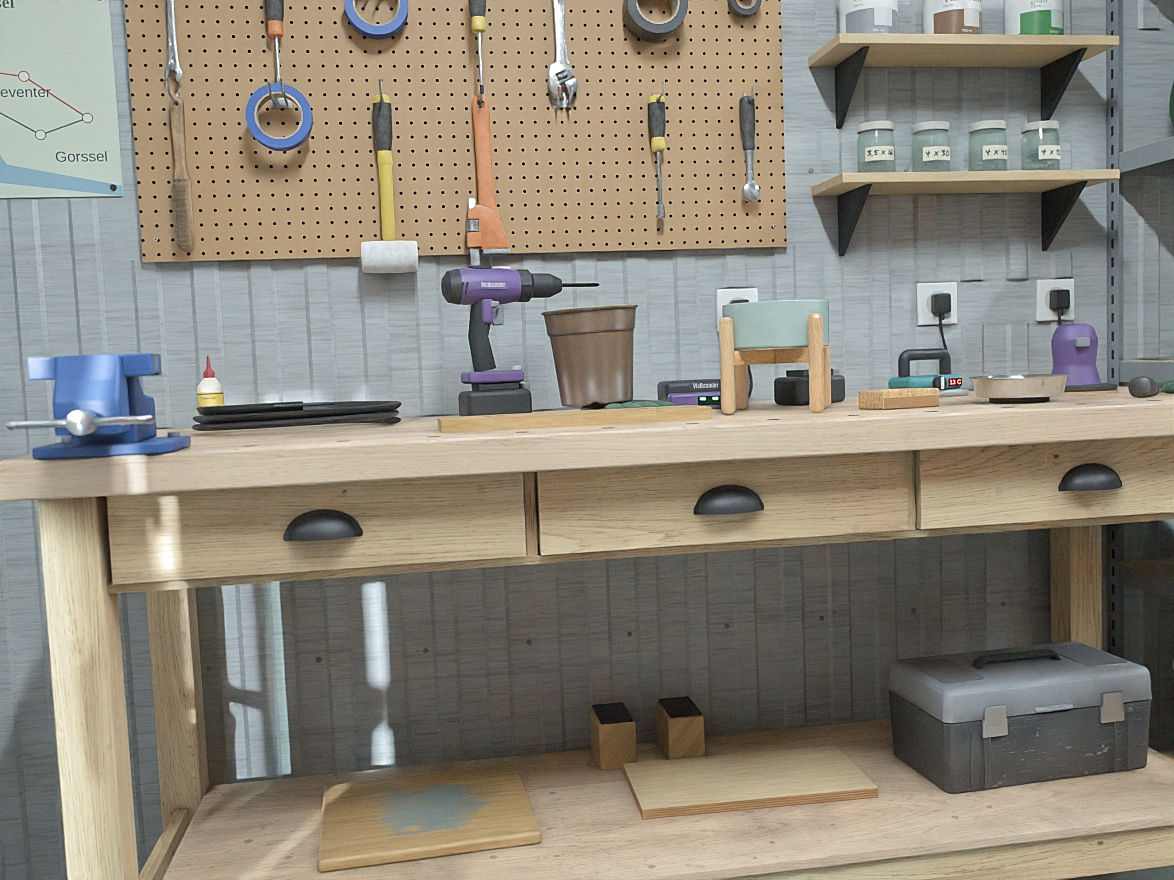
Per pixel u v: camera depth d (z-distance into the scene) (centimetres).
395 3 194.3
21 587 193.2
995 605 224.2
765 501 153.1
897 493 156.2
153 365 131.9
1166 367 206.7
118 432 128.1
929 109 213.7
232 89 190.9
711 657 215.0
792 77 209.5
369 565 144.7
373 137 195.3
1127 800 173.9
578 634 210.3
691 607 213.0
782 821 171.2
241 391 196.9
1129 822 166.6
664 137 201.1
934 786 182.4
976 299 218.9
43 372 129.1
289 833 174.1
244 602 199.6
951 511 157.8
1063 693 181.3
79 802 139.8
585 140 201.5
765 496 153.0
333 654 202.4
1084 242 221.8
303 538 140.7
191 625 189.3
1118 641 225.0
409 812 175.3
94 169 190.0
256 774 202.2
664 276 208.1
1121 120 220.6
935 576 220.9
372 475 138.4
